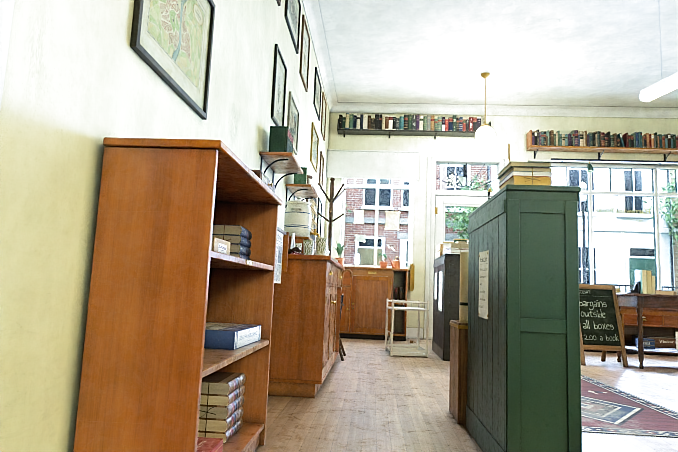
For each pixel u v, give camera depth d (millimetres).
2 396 1116
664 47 5944
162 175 1434
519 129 7995
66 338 1343
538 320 1952
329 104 8005
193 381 1354
